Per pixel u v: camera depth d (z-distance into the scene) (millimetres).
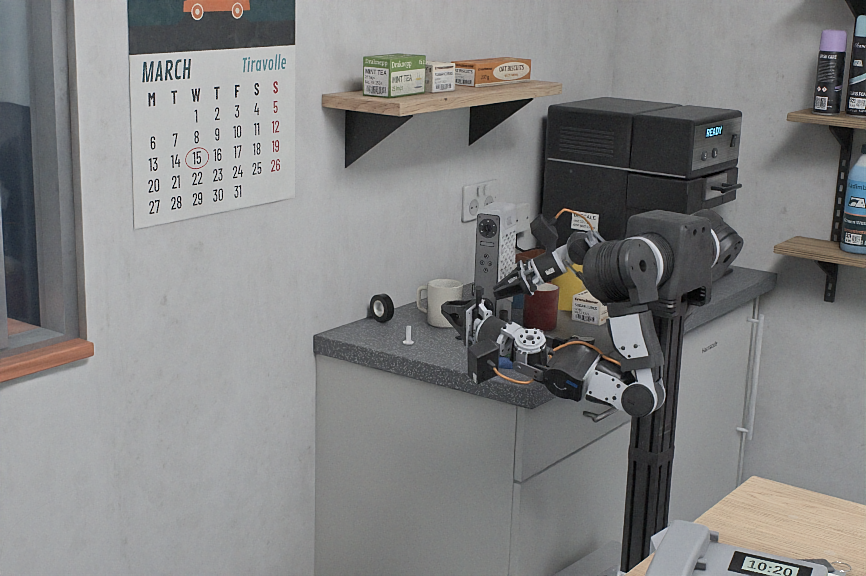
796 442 3492
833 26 3222
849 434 3401
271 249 2575
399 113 2509
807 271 3383
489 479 2539
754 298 3410
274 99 2503
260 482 2673
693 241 2269
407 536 2694
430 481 2629
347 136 2695
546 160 3291
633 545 2453
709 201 3195
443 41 2924
